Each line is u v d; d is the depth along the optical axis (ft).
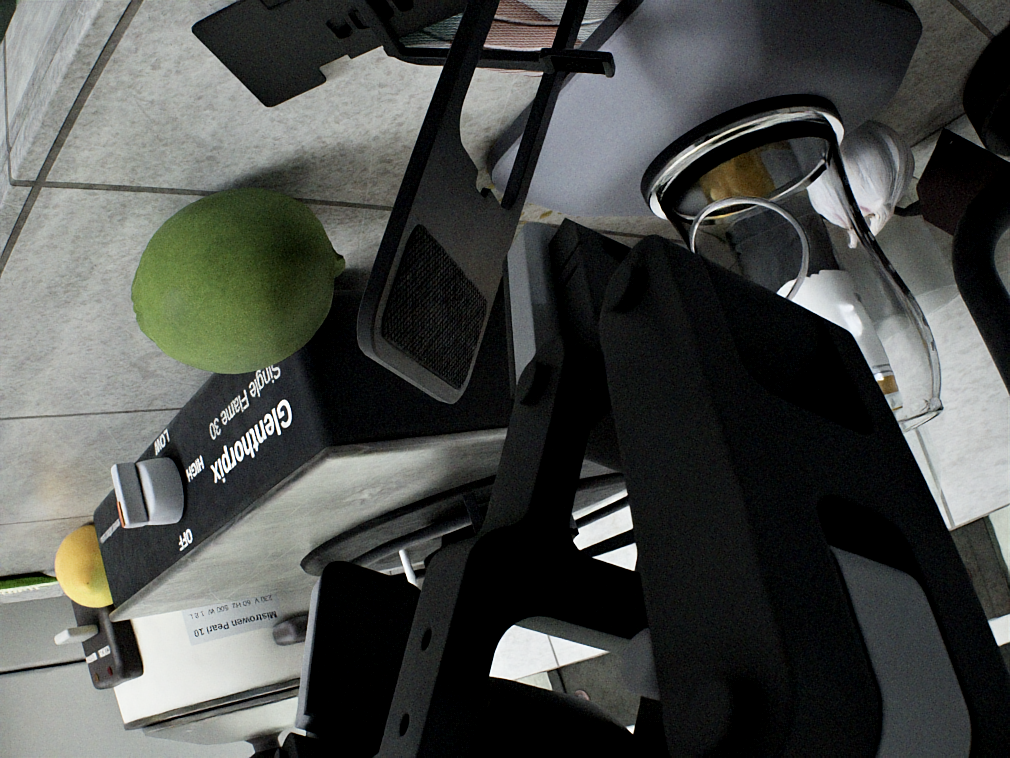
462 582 0.296
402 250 0.630
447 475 1.428
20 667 2.875
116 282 1.136
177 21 0.747
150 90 0.821
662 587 0.220
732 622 0.189
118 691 2.383
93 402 1.467
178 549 1.512
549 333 0.391
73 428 1.541
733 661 0.184
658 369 0.264
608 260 0.417
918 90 1.340
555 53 0.817
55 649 2.990
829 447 0.242
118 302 1.187
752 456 0.218
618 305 0.296
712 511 0.213
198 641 2.272
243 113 0.911
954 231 1.502
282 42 0.810
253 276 0.940
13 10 3.305
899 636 0.192
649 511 0.240
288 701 2.338
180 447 1.473
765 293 0.304
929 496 0.252
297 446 1.198
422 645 0.309
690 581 0.210
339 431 1.163
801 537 0.202
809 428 0.245
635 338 0.286
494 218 0.788
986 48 1.257
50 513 1.958
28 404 1.379
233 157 0.979
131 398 1.508
